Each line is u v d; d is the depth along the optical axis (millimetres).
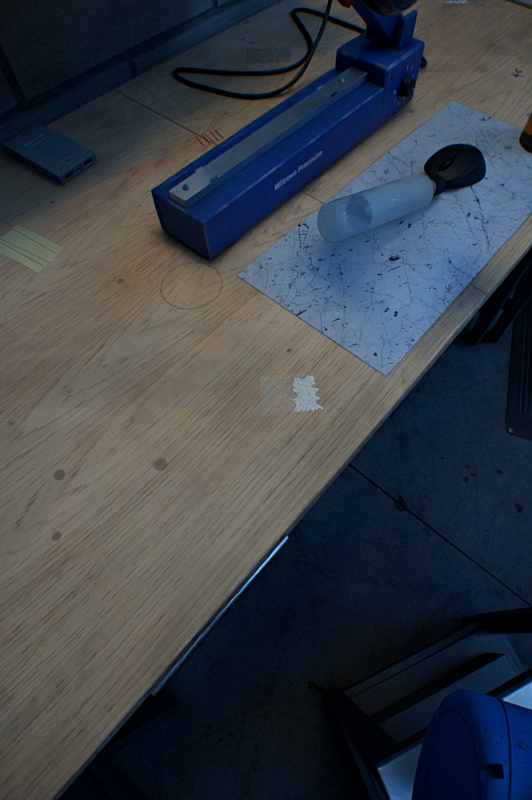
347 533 1272
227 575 376
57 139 650
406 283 523
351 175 620
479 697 290
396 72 612
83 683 340
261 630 1159
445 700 328
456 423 1427
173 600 367
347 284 523
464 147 596
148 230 575
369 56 606
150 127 685
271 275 532
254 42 807
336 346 484
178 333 496
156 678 342
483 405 1456
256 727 1059
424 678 973
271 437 435
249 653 1134
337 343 486
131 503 407
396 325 494
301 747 1039
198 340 491
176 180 524
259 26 837
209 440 435
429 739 336
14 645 353
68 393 463
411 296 513
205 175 511
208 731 1057
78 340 494
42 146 643
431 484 1335
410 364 471
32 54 681
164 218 541
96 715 330
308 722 1062
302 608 1182
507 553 1237
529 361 1528
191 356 481
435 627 1154
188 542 389
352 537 1267
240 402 454
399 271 532
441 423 1428
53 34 686
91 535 394
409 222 571
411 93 651
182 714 1074
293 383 463
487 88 721
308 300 513
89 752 319
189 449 431
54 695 336
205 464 423
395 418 1440
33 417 450
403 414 1446
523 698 473
